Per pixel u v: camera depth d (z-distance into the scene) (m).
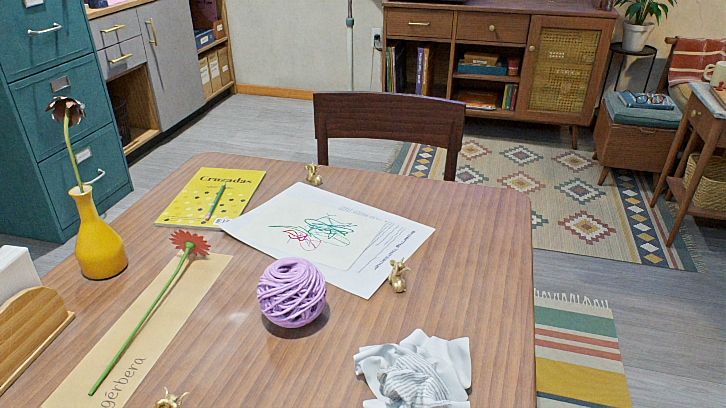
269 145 2.904
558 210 2.303
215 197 0.931
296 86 3.519
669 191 2.359
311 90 3.499
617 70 2.936
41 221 2.045
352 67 3.052
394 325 0.664
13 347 0.583
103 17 2.312
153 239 0.829
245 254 0.794
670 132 2.263
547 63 2.611
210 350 0.628
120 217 0.885
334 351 0.627
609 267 1.961
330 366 0.607
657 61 2.858
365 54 3.277
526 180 2.543
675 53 2.622
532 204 2.348
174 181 0.995
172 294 0.714
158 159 2.752
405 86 3.165
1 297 0.576
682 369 1.542
